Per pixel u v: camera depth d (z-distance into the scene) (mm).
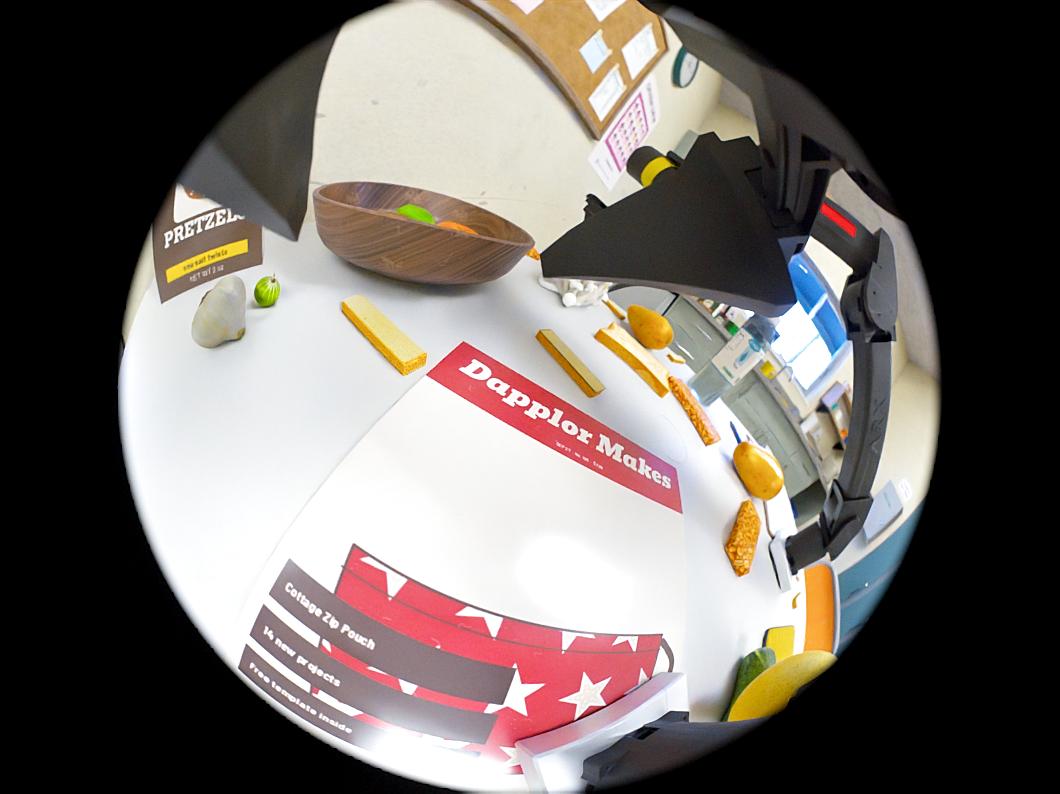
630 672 54
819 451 1285
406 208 200
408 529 75
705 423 270
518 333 217
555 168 518
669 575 105
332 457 79
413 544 72
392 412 105
